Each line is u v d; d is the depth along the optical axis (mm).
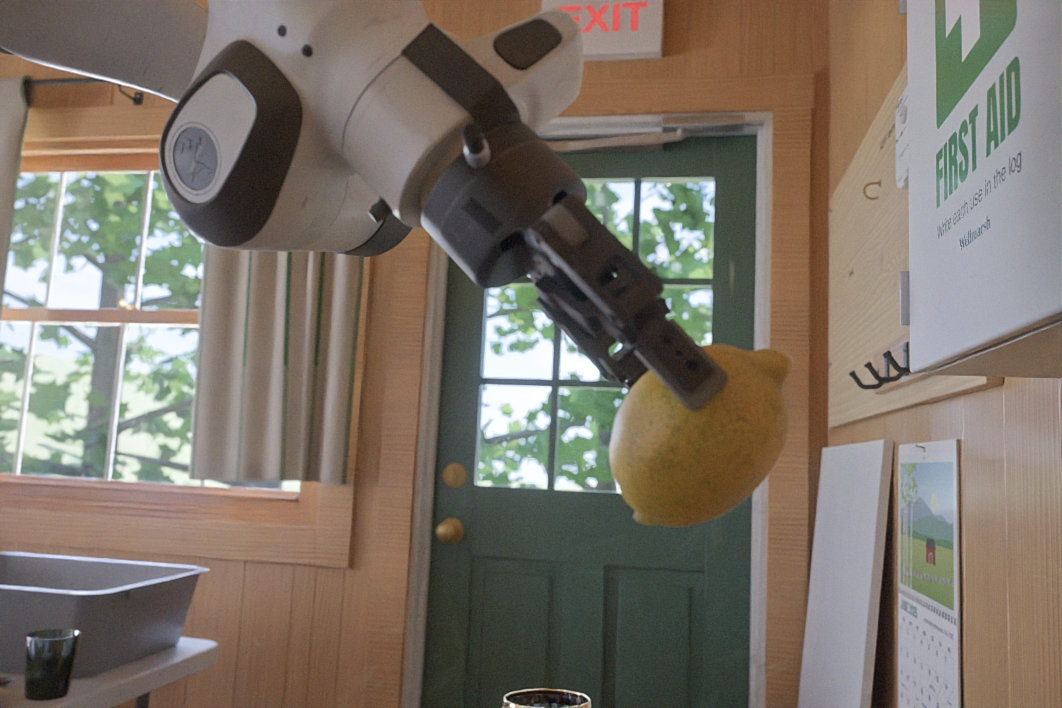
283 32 424
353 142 423
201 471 2142
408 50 407
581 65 451
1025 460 828
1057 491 755
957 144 640
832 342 1829
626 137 2174
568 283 392
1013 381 863
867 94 1619
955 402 1046
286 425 2114
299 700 2109
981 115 590
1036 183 493
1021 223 514
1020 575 833
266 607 2156
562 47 419
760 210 2105
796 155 2049
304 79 429
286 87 428
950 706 1015
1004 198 543
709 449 369
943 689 1043
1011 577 856
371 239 548
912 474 1216
